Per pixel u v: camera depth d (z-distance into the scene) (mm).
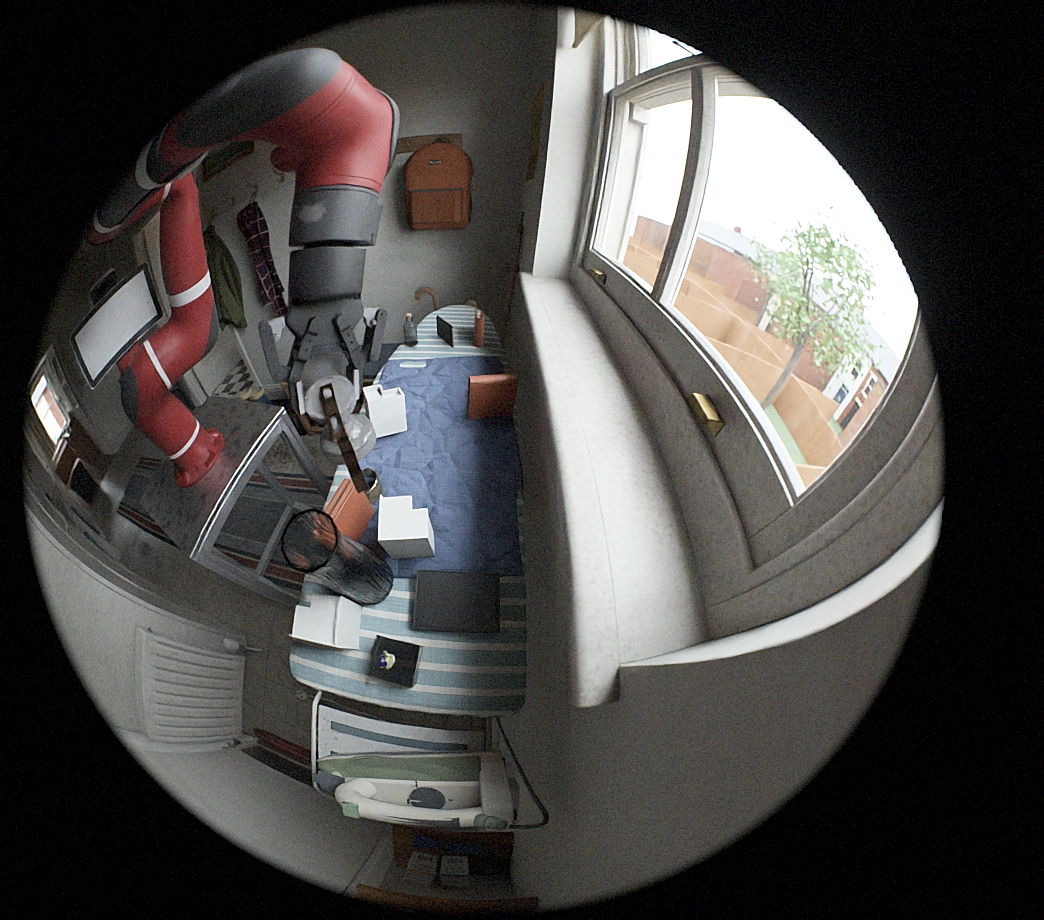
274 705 745
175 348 314
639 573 238
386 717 835
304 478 1536
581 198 524
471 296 1389
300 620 293
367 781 171
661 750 91
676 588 226
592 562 246
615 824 68
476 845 202
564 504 288
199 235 212
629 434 349
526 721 429
